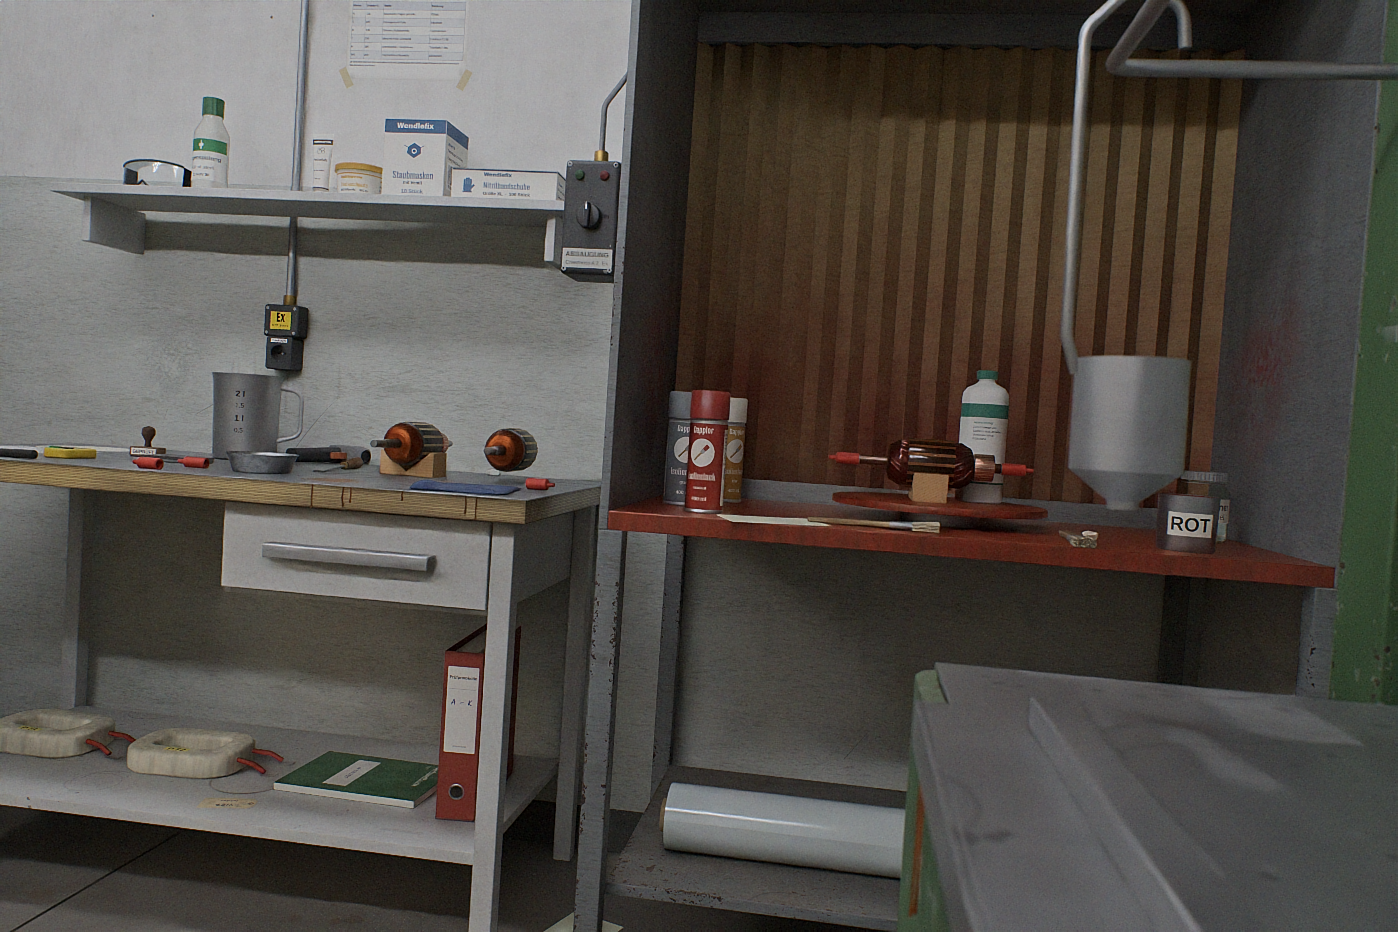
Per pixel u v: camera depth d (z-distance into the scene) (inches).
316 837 73.45
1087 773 14.25
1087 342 81.81
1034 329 82.28
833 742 91.70
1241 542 73.07
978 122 82.79
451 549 70.72
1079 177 21.53
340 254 97.21
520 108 94.43
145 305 100.14
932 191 83.90
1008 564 89.22
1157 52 81.20
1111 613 88.11
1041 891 11.63
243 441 89.33
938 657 90.24
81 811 76.02
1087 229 82.15
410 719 97.26
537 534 80.83
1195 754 17.45
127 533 100.96
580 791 95.08
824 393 85.03
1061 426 82.48
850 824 69.84
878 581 90.82
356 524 71.66
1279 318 69.26
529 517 69.17
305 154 97.47
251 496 71.02
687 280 86.25
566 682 91.78
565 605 94.88
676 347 85.43
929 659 90.35
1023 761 16.42
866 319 85.03
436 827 75.82
